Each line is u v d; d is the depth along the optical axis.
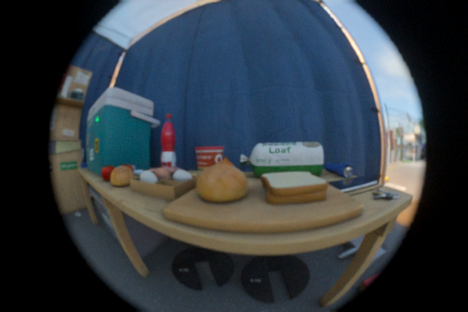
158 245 0.421
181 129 0.716
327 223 0.105
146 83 0.778
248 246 0.105
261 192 0.220
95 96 0.723
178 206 0.155
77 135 0.511
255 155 0.391
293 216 0.123
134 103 0.431
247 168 0.623
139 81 0.832
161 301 0.122
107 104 0.287
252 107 0.638
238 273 0.329
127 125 0.406
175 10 0.769
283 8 0.536
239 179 0.188
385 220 0.065
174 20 0.753
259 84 0.617
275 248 0.100
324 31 0.494
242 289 0.244
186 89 0.703
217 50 0.646
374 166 0.448
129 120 0.415
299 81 0.561
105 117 0.289
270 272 0.319
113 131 0.333
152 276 0.224
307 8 0.503
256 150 0.393
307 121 0.552
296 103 0.565
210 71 0.652
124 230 0.223
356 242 0.300
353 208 0.100
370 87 0.423
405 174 0.633
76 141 0.398
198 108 0.671
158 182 0.248
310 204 0.145
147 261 0.296
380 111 0.400
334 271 0.213
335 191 0.170
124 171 0.249
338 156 0.517
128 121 0.410
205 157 0.419
